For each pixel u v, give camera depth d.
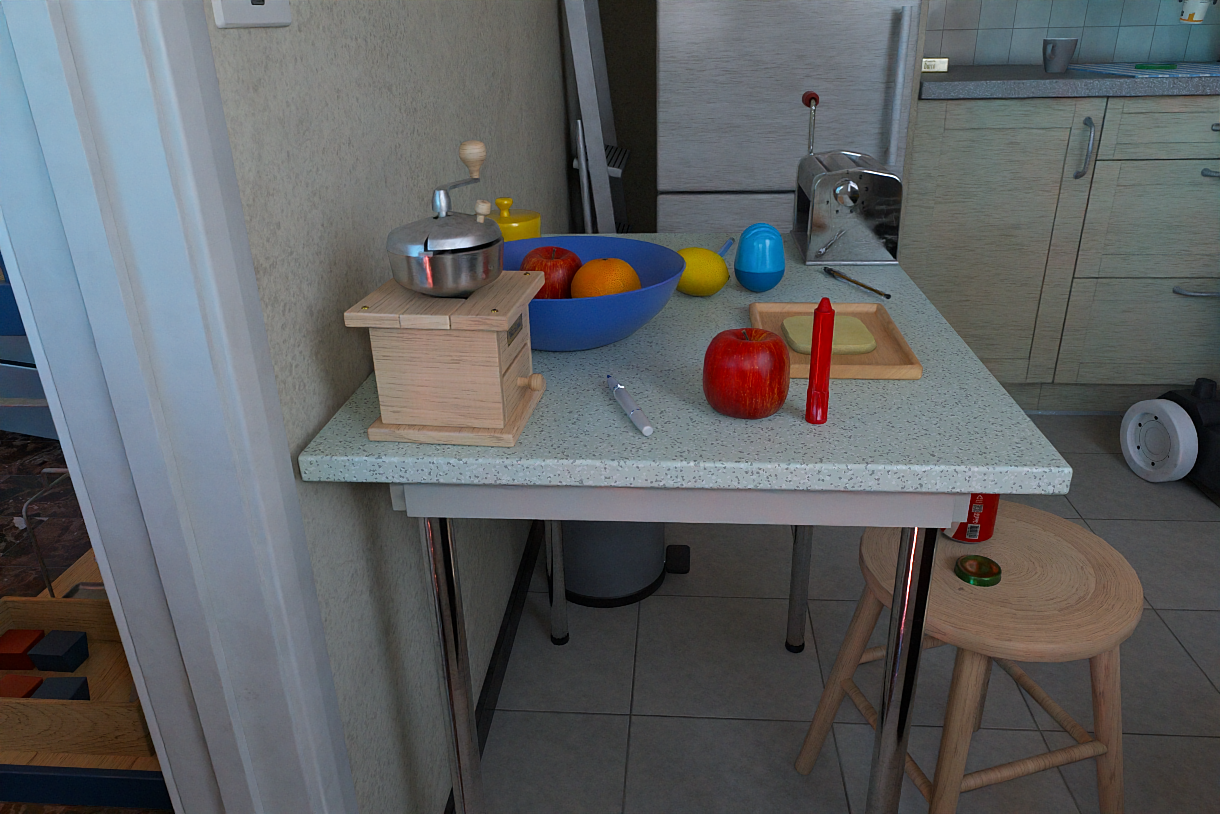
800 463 0.668
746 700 1.479
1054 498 2.066
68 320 0.593
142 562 0.672
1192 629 1.623
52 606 1.156
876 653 1.230
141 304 0.584
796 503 0.736
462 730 0.881
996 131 2.146
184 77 0.540
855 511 0.735
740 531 1.963
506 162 1.573
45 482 1.168
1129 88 2.044
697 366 0.855
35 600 1.155
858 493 0.728
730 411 0.733
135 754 0.999
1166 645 1.584
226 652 0.702
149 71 0.525
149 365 0.600
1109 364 2.355
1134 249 2.236
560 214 2.262
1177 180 2.154
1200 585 1.745
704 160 2.132
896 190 1.139
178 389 0.608
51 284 0.583
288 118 0.709
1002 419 0.731
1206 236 2.210
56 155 0.535
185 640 0.684
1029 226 2.232
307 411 0.750
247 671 0.708
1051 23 2.546
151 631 0.699
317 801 0.771
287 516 0.683
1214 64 2.424
